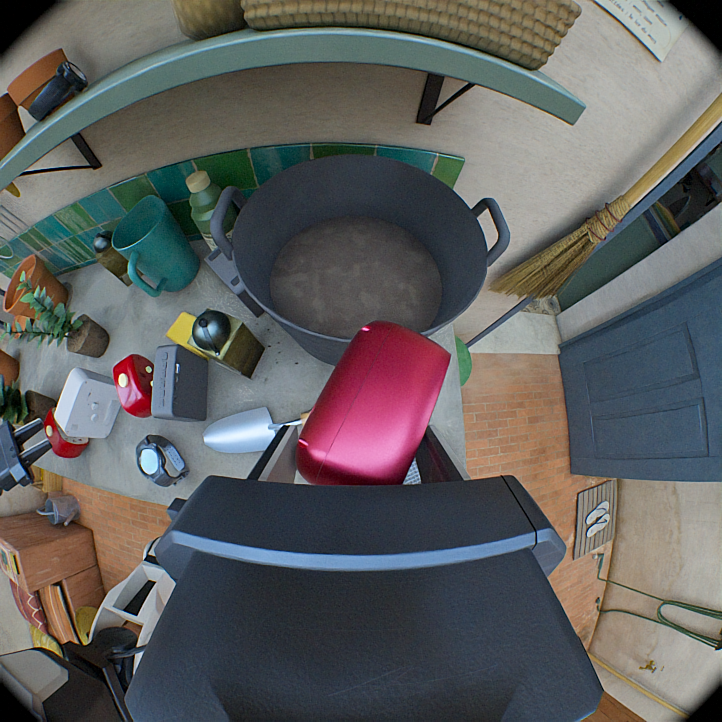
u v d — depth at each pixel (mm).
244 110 227
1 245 216
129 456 345
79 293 412
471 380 1368
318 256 364
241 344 331
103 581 821
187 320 404
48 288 327
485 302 826
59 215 256
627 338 906
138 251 293
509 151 292
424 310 359
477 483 63
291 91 213
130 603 311
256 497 58
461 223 303
